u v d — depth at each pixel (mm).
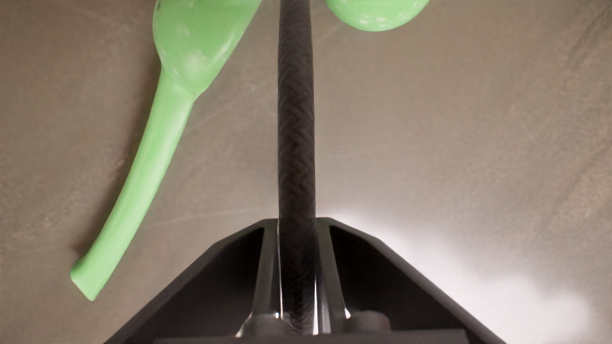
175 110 213
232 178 255
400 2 193
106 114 247
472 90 249
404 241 264
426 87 248
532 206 262
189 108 213
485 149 255
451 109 251
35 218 257
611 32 245
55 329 270
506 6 241
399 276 80
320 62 245
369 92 248
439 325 76
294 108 87
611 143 256
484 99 250
